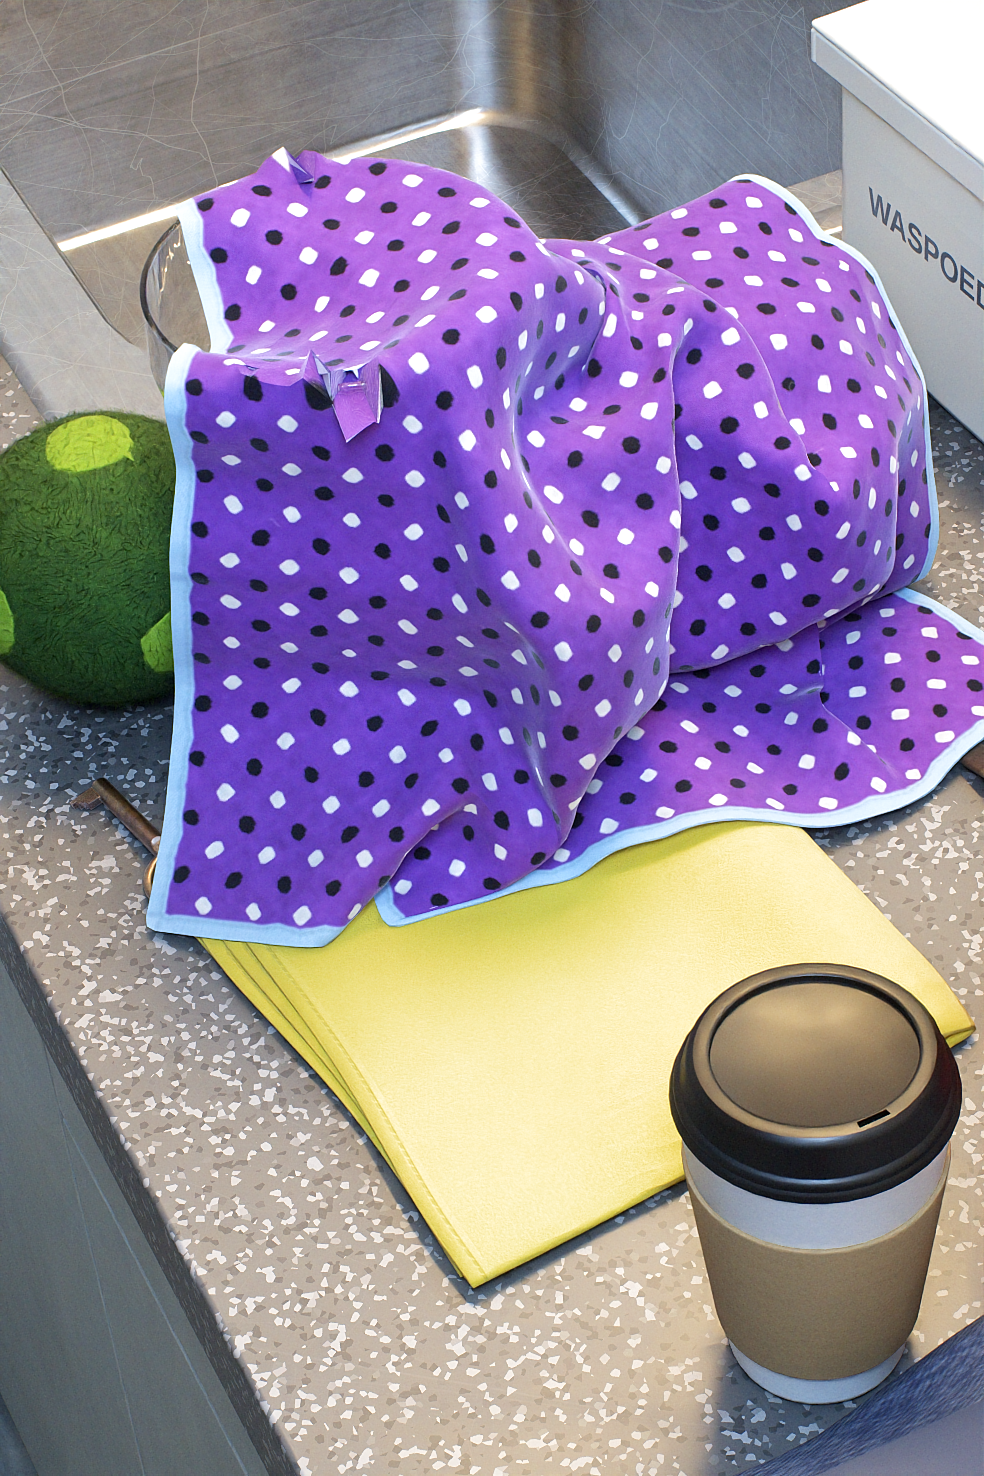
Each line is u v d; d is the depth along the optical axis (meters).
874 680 1.018
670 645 0.986
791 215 1.012
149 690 1.007
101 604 0.982
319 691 0.958
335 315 0.920
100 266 1.579
